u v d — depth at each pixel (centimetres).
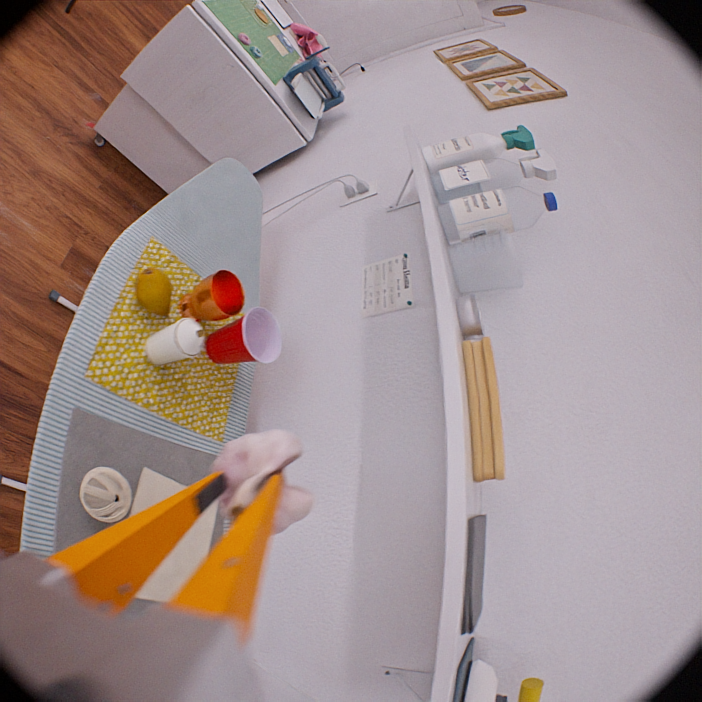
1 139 60.9
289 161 122.9
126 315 42.3
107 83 104.2
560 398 40.8
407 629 36.0
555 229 51.5
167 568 36.6
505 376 46.8
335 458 55.6
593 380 38.8
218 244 62.6
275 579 49.8
